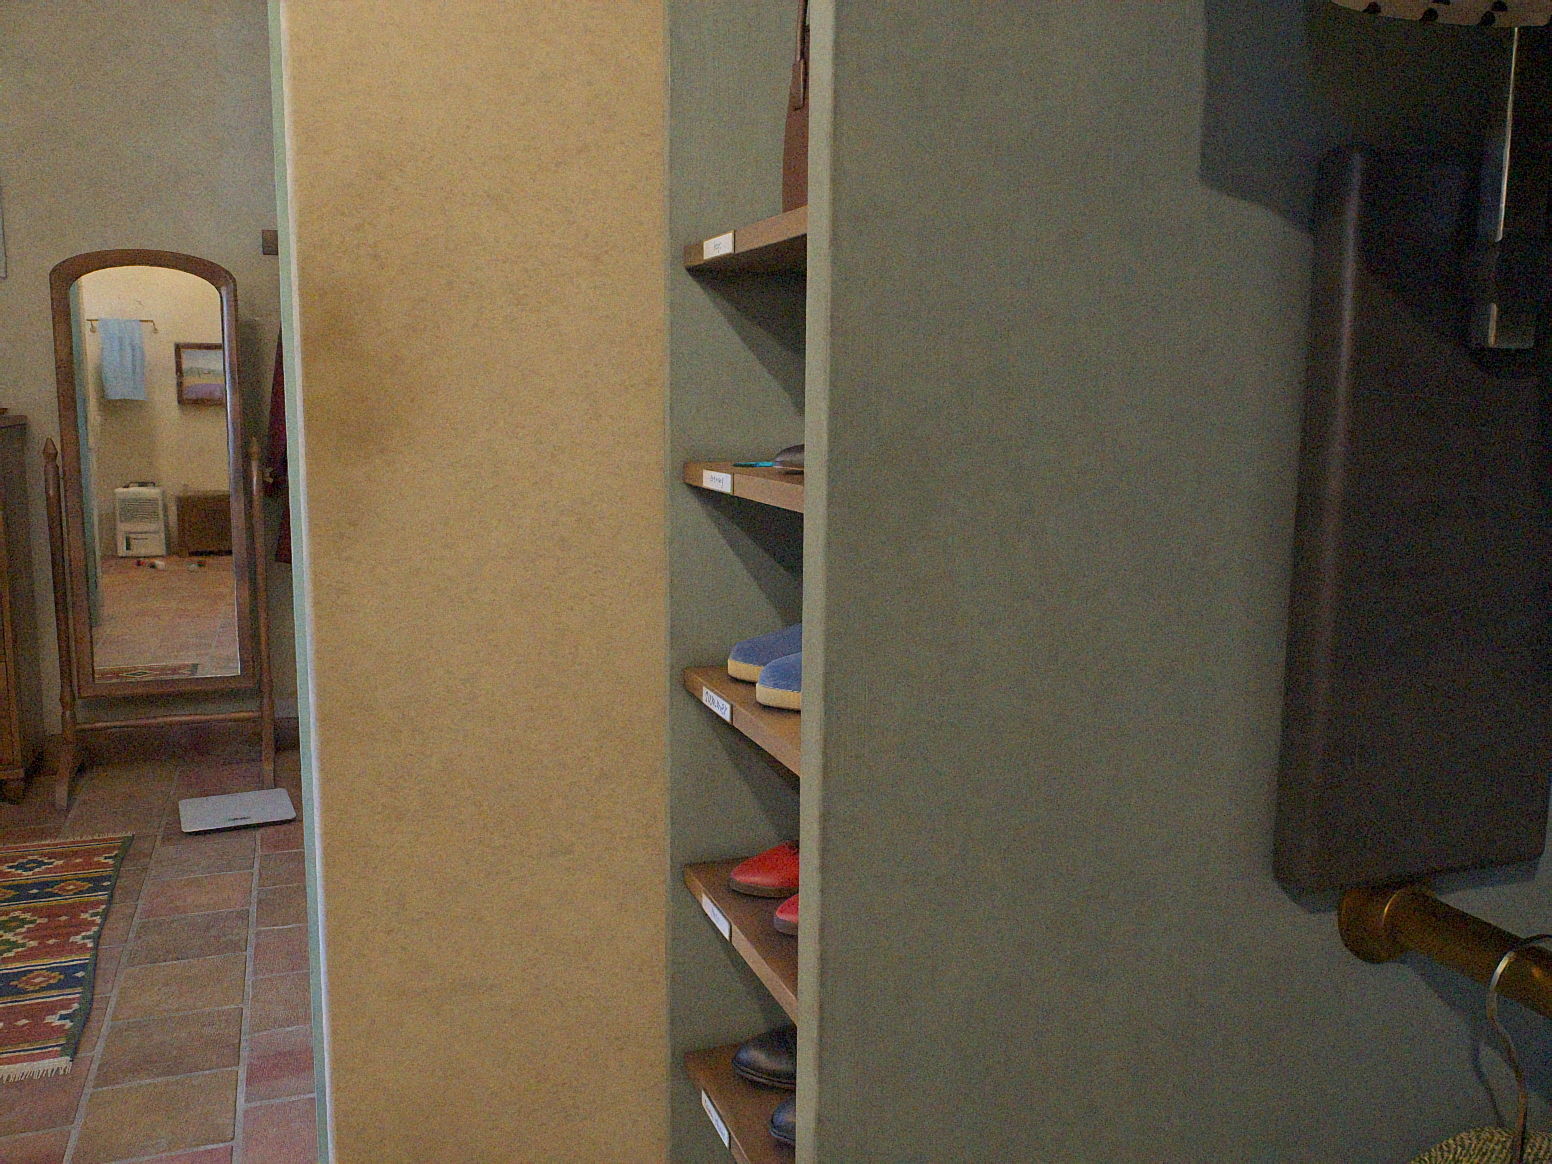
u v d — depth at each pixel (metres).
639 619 1.402
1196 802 0.559
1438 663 0.561
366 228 1.256
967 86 0.478
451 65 1.261
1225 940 0.575
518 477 1.338
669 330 1.329
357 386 1.273
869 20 0.462
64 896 3.210
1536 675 0.581
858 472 0.485
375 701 1.320
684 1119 1.458
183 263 3.983
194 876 3.372
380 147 1.250
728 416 1.362
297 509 1.436
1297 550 0.549
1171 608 0.541
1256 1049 0.590
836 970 0.511
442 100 1.263
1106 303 0.511
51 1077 2.392
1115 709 0.538
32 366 4.130
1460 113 0.556
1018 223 0.493
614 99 1.318
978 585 0.509
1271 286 0.536
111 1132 2.219
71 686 4.046
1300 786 0.554
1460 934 0.553
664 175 1.321
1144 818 0.551
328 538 1.283
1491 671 0.572
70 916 3.091
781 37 1.325
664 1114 1.494
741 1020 1.465
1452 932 0.557
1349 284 0.520
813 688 0.499
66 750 4.024
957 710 0.513
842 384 0.478
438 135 1.266
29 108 4.031
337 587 1.292
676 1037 1.440
